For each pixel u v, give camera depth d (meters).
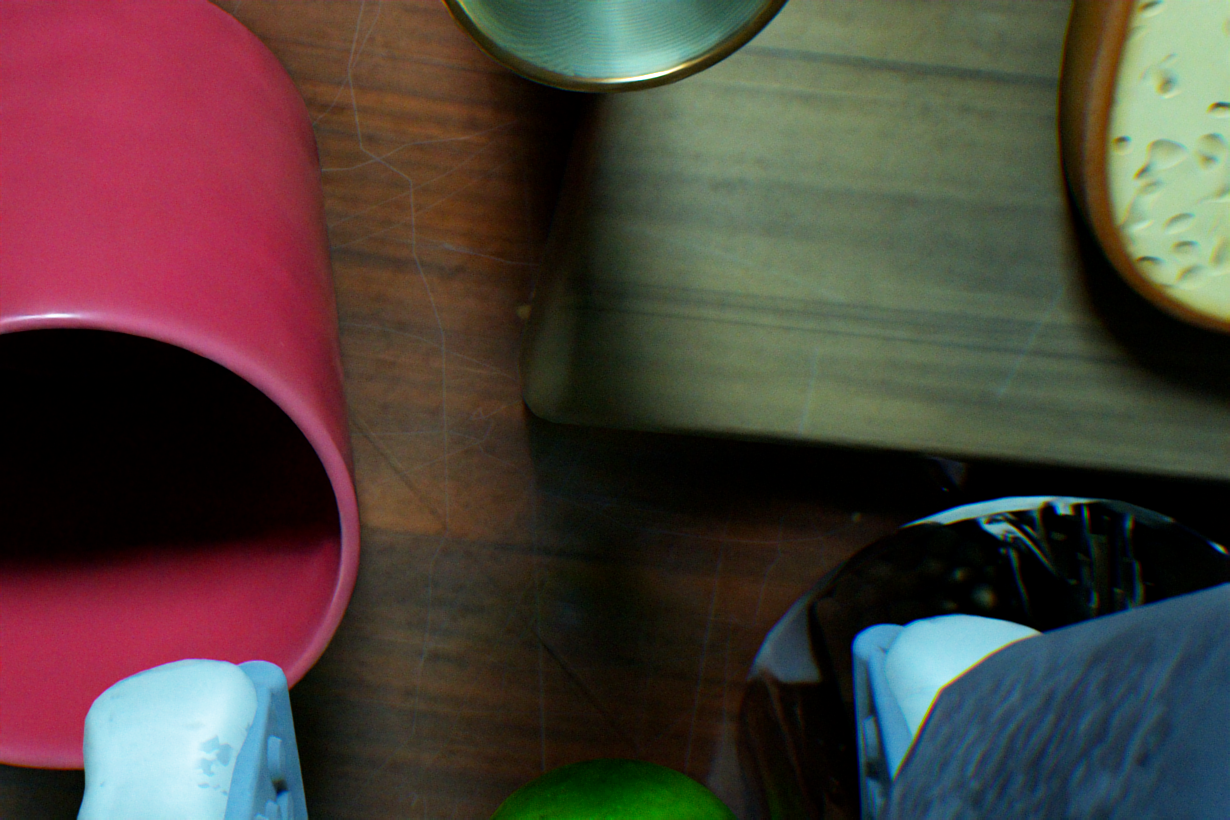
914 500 0.544
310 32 0.491
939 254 0.493
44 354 0.522
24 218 0.423
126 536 0.488
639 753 0.578
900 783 0.063
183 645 0.462
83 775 0.581
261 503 0.474
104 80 0.454
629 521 0.547
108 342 0.520
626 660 0.565
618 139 0.481
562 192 0.498
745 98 0.477
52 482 0.501
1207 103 0.460
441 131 0.501
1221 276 0.478
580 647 0.564
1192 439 0.514
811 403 0.510
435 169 0.505
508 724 0.574
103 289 0.409
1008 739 0.056
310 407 0.415
